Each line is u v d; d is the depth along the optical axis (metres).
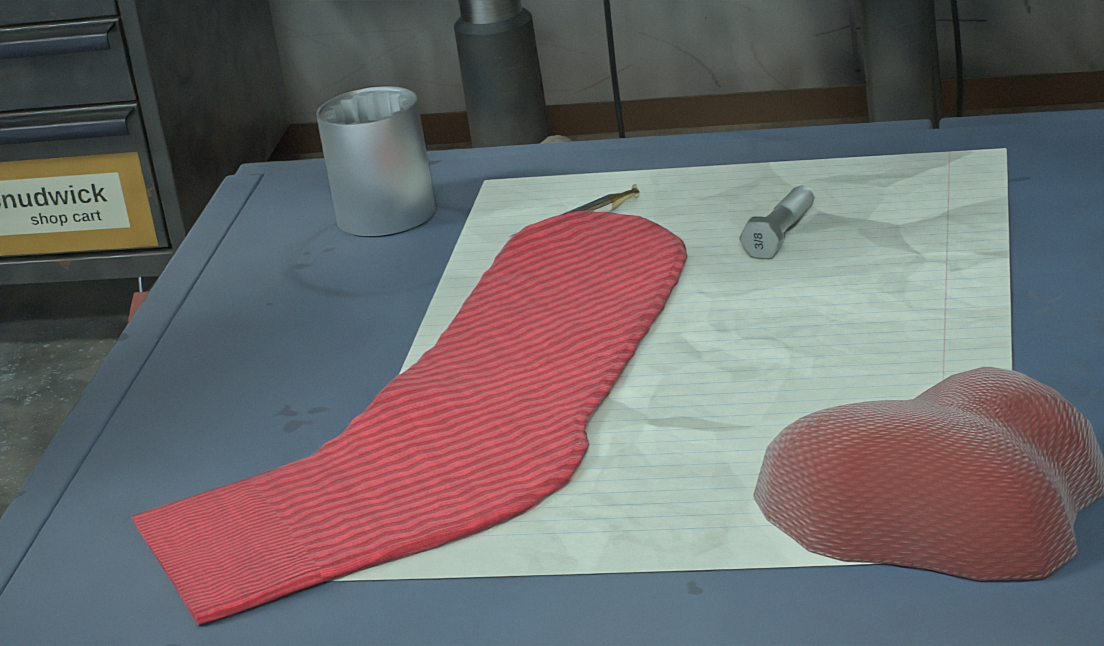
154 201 2.813
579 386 0.818
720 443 0.780
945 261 0.875
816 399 0.797
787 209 0.910
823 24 3.286
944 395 0.715
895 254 0.886
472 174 1.009
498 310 0.878
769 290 0.873
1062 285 0.848
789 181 0.957
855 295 0.861
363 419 0.813
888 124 1.005
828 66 3.322
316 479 0.786
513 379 0.829
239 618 0.726
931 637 0.669
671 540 0.731
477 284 0.901
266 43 3.158
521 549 0.738
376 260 0.945
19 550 0.779
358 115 0.978
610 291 0.880
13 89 2.774
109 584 0.753
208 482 0.804
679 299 0.876
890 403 0.713
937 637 0.669
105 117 2.742
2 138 2.766
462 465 0.781
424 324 0.886
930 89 2.884
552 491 0.763
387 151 0.949
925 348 0.818
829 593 0.696
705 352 0.837
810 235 0.910
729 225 0.927
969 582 0.691
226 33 3.003
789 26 3.293
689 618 0.694
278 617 0.724
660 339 0.850
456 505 0.758
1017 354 0.808
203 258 0.969
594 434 0.796
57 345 3.037
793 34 3.299
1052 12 3.224
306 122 3.473
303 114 3.476
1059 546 0.688
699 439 0.784
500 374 0.834
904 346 0.822
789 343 0.835
